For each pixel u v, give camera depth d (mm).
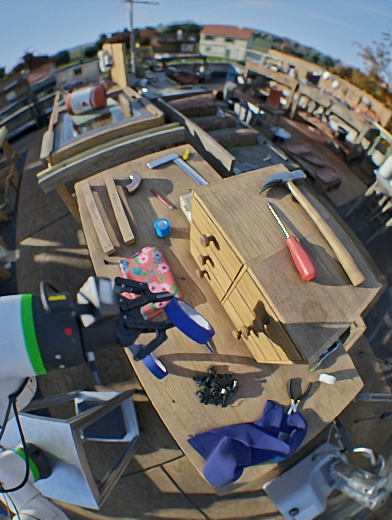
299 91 2538
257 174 485
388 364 948
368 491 338
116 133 995
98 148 990
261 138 1333
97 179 852
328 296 353
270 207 429
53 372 1150
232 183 461
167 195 822
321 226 403
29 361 148
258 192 455
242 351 581
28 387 195
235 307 522
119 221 708
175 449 1017
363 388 1220
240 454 389
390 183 1337
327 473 804
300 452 1005
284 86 3204
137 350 263
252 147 1256
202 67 3577
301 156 2194
